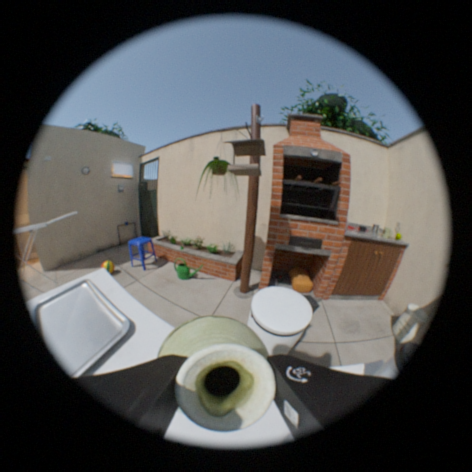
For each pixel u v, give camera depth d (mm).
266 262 1249
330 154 812
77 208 1272
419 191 401
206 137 1734
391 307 627
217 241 2065
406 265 581
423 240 377
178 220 2268
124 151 1963
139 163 2418
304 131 1022
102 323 186
